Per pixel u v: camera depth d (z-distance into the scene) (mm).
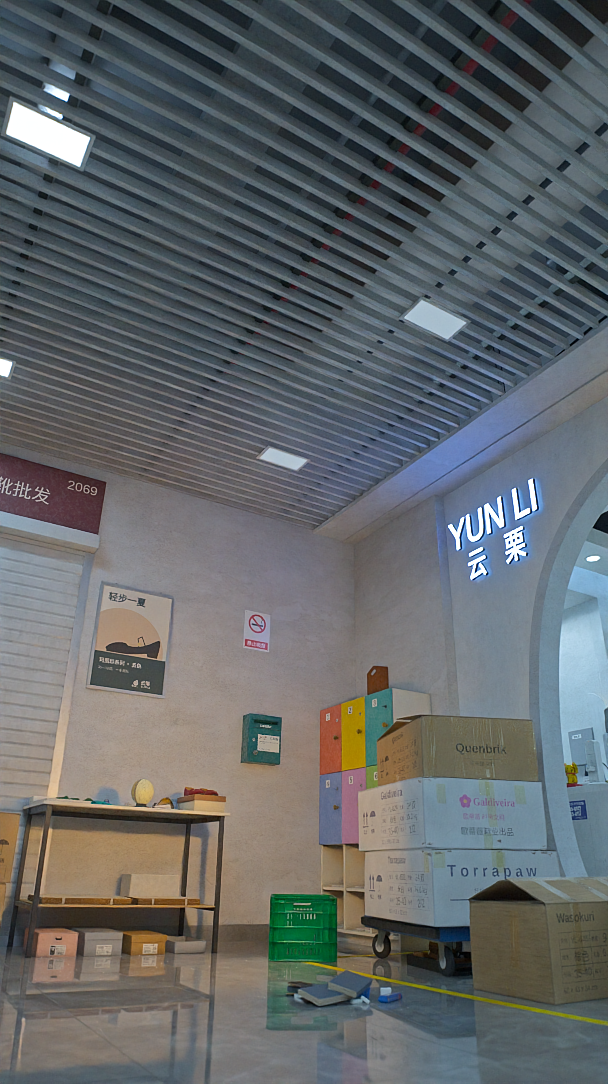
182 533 5275
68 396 4354
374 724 4665
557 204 3003
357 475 5142
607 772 5383
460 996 2552
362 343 3837
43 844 3514
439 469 4969
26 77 3151
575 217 3054
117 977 2838
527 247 3470
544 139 2715
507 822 3342
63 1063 1573
